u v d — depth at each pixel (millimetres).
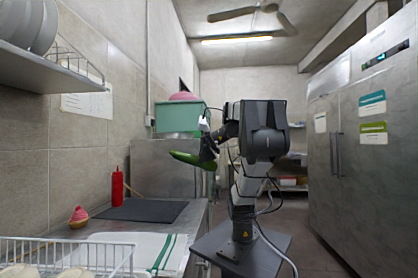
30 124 555
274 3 1614
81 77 472
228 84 4045
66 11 689
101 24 890
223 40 2819
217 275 1432
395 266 976
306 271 1460
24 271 303
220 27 2596
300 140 3852
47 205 603
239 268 396
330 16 2402
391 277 1001
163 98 1735
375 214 1102
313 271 1459
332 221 1559
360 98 1206
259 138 319
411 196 884
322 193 1716
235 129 580
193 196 971
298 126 3850
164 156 992
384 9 1887
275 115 334
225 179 3999
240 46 3125
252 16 2378
